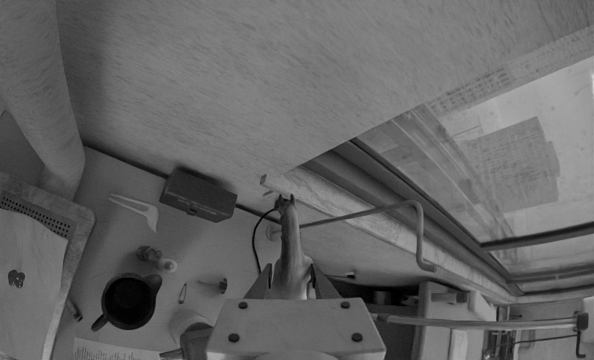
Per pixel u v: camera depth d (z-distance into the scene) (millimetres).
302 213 657
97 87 325
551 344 1726
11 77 139
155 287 408
